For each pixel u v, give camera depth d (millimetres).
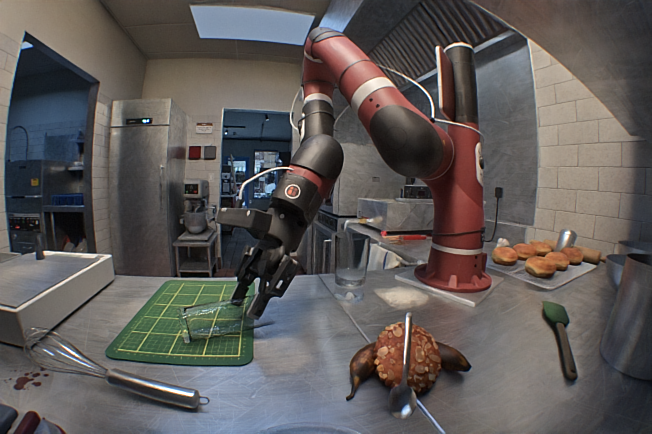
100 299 379
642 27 132
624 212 562
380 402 227
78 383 178
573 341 264
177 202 2546
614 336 194
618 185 585
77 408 147
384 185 2024
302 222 403
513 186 1110
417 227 1478
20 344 182
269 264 368
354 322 409
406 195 1861
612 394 141
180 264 2610
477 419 182
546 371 222
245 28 2132
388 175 2025
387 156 467
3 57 610
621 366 166
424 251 1050
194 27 2046
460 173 531
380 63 1951
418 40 1453
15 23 605
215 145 2937
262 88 3004
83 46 1296
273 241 390
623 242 509
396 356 262
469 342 324
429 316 419
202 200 2754
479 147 520
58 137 2257
